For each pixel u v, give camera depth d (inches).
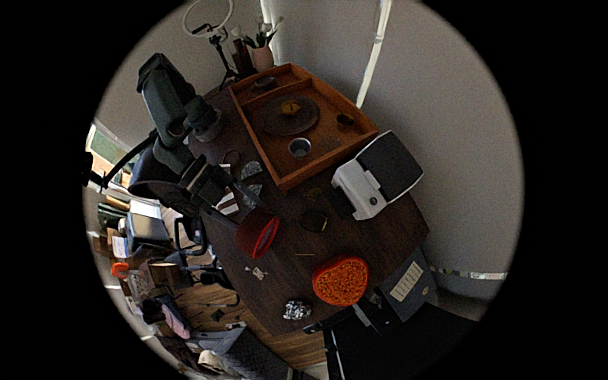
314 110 15.10
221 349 16.41
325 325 20.91
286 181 11.11
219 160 15.79
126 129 13.18
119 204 21.58
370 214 9.46
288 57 26.99
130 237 21.25
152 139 9.21
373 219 12.95
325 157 11.53
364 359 7.55
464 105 4.80
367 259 11.80
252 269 11.95
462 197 9.73
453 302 9.68
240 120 17.67
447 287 13.36
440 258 16.25
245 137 16.58
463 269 9.34
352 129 14.85
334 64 18.04
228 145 16.40
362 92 20.43
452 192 11.42
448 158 10.42
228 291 41.80
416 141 14.46
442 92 6.62
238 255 12.39
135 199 34.11
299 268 11.92
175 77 5.56
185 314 33.97
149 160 14.82
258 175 14.87
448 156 10.30
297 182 12.78
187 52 13.49
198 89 26.93
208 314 36.64
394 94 13.12
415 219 12.56
